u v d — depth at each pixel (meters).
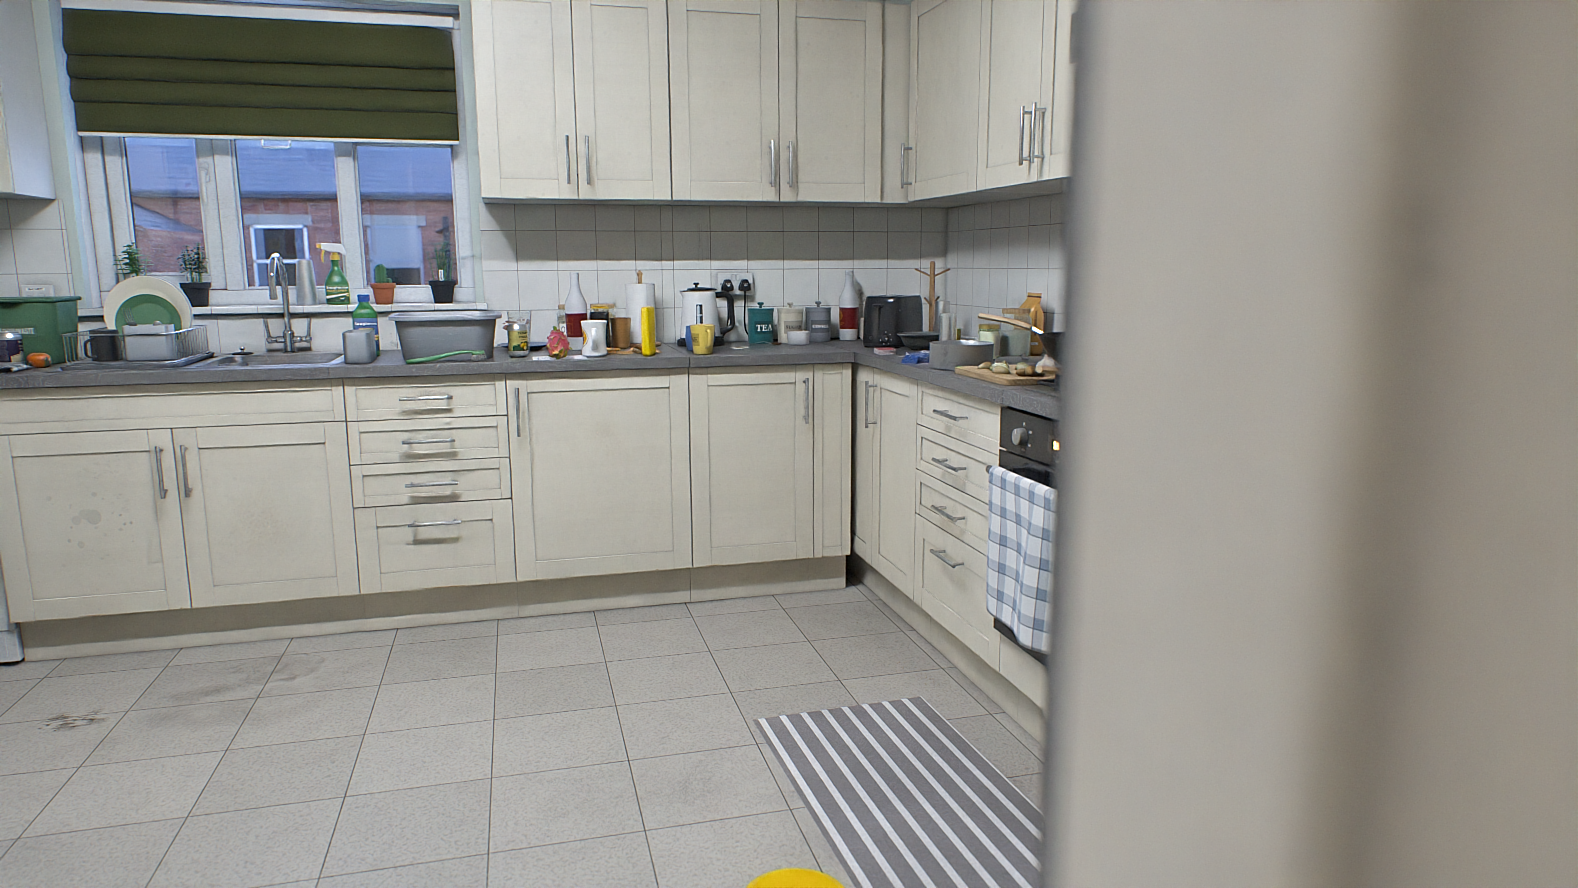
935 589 3.089
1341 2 0.120
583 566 3.525
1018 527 2.368
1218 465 0.145
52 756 2.569
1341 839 0.135
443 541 3.394
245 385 3.153
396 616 3.449
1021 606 2.313
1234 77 0.138
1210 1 0.160
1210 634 0.149
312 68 3.592
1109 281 0.191
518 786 2.410
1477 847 0.122
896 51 3.800
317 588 3.310
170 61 3.480
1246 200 0.137
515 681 3.017
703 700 2.879
